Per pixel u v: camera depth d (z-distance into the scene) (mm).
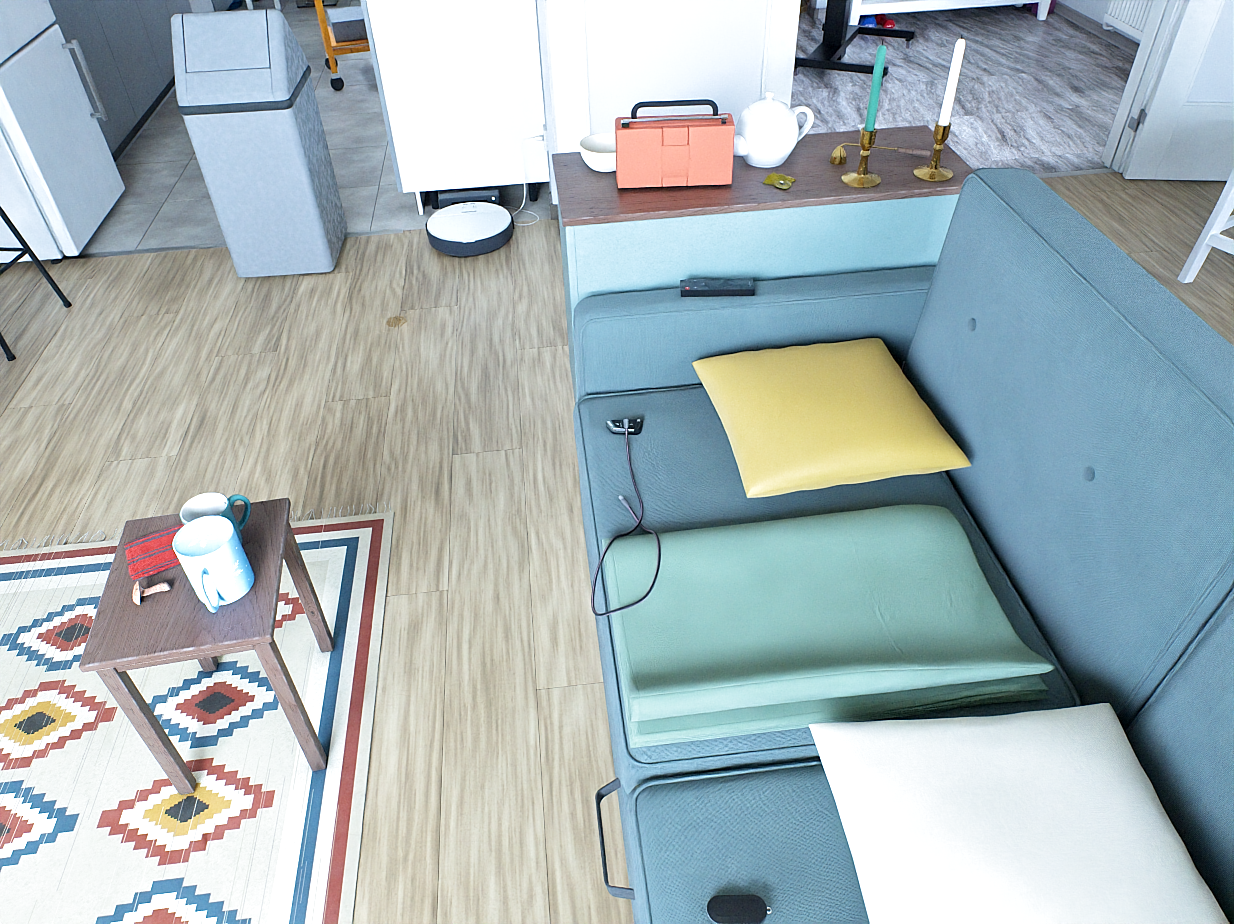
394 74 3244
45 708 1876
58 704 1882
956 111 4250
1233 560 1113
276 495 2361
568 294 2058
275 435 2554
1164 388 1201
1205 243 2914
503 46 3223
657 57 3000
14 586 2141
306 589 1824
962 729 1170
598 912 1530
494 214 3401
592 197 1916
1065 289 1401
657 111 3117
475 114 3368
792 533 1513
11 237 3274
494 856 1610
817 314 1906
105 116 3553
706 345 1921
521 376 2733
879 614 1397
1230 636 1102
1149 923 973
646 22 2916
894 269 1963
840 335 1945
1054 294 1423
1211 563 1137
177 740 1807
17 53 3090
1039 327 1464
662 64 3021
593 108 3030
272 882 1583
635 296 1908
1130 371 1262
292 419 2609
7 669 1956
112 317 3081
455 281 3188
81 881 1597
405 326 2972
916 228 1950
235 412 2644
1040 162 3779
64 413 2670
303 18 5886
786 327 1915
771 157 1968
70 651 1987
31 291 3238
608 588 1503
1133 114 3548
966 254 1680
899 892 1017
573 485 2351
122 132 4061
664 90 3079
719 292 1885
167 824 1672
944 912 987
